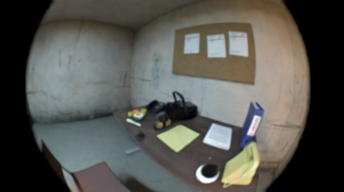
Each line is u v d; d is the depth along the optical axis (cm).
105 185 20.6
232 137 54.4
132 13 130.8
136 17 147.9
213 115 95.4
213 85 95.1
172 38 130.5
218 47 84.1
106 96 186.1
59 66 81.6
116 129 151.1
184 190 48.8
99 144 96.6
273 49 39.2
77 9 54.7
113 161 76.4
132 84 225.3
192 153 44.1
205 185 20.0
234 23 65.0
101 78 171.0
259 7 32.7
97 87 165.8
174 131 67.3
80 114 132.9
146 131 64.7
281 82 36.1
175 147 49.0
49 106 59.6
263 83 54.4
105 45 161.9
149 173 72.8
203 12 90.3
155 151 44.9
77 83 125.4
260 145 47.1
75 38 98.5
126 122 72.4
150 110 102.7
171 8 119.0
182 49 116.5
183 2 98.8
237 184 13.0
